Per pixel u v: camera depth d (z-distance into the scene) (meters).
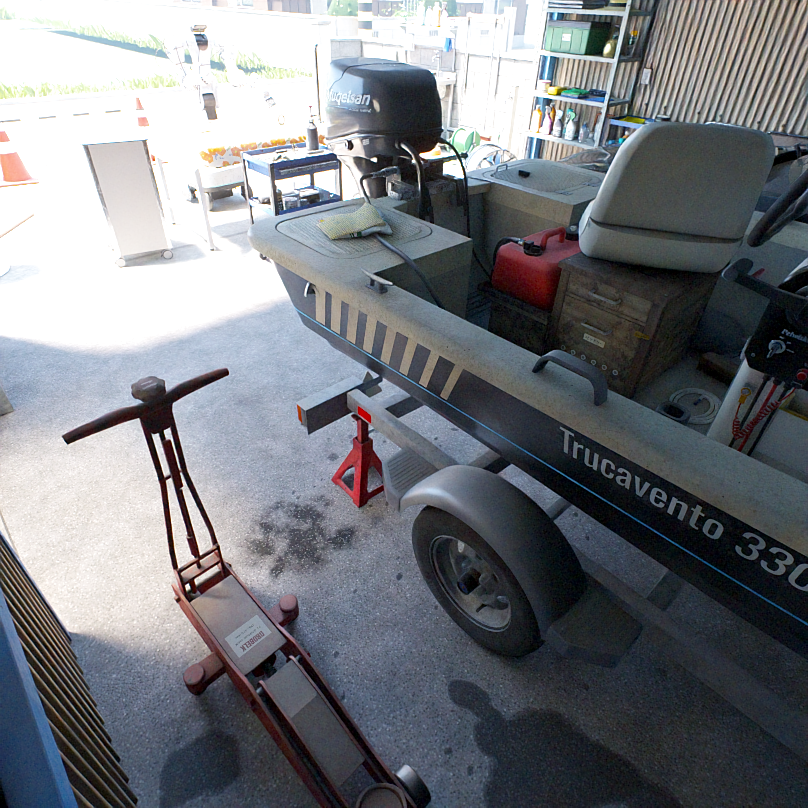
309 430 2.043
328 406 2.053
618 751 1.534
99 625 1.791
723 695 1.274
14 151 5.538
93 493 2.254
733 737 1.571
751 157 1.238
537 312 1.839
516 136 6.651
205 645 1.747
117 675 1.663
